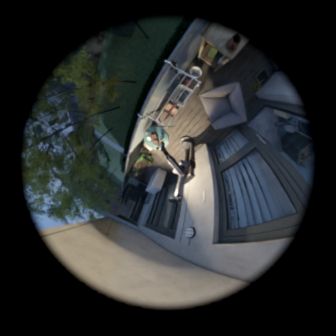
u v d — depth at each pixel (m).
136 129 1.192
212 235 0.696
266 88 0.551
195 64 0.901
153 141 1.691
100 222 1.153
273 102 0.531
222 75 0.902
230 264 0.282
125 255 0.459
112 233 0.949
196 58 0.795
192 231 0.953
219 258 0.405
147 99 0.839
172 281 0.230
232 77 0.845
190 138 2.205
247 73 0.635
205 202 1.189
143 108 0.935
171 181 3.493
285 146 0.978
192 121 1.903
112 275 0.154
